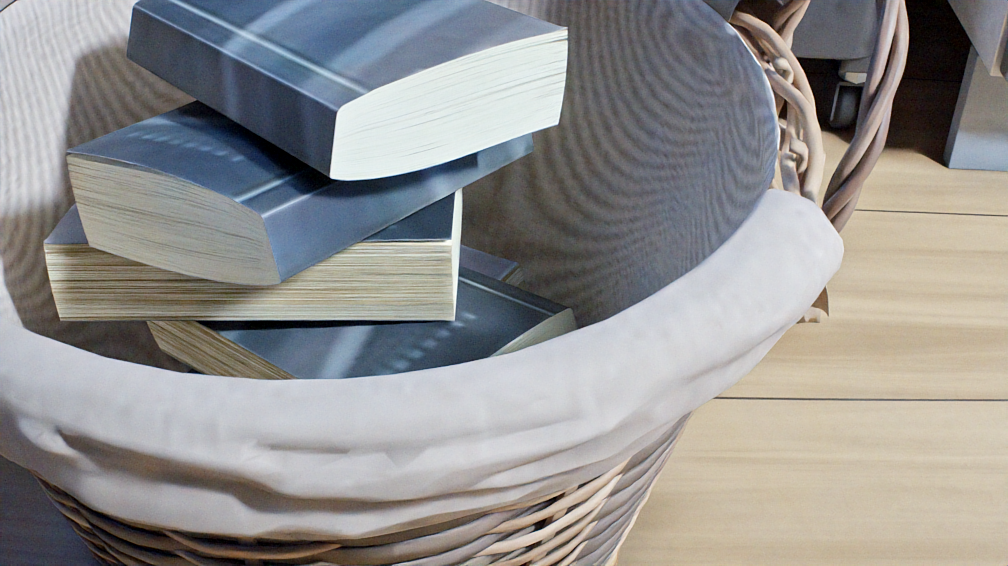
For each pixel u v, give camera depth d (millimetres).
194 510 368
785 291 409
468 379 366
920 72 1044
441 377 366
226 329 558
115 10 615
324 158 458
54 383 360
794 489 687
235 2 546
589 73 645
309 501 368
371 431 354
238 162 482
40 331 583
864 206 892
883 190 908
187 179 466
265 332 554
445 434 358
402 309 544
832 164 931
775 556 651
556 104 518
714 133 574
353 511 373
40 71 586
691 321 389
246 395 358
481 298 568
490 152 564
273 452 356
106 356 646
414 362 527
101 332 641
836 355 771
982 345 781
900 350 776
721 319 394
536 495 417
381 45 491
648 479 512
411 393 361
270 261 457
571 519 468
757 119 521
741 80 545
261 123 488
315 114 459
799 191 453
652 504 677
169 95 651
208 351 573
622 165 643
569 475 401
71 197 614
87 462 364
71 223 543
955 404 740
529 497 417
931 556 651
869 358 770
